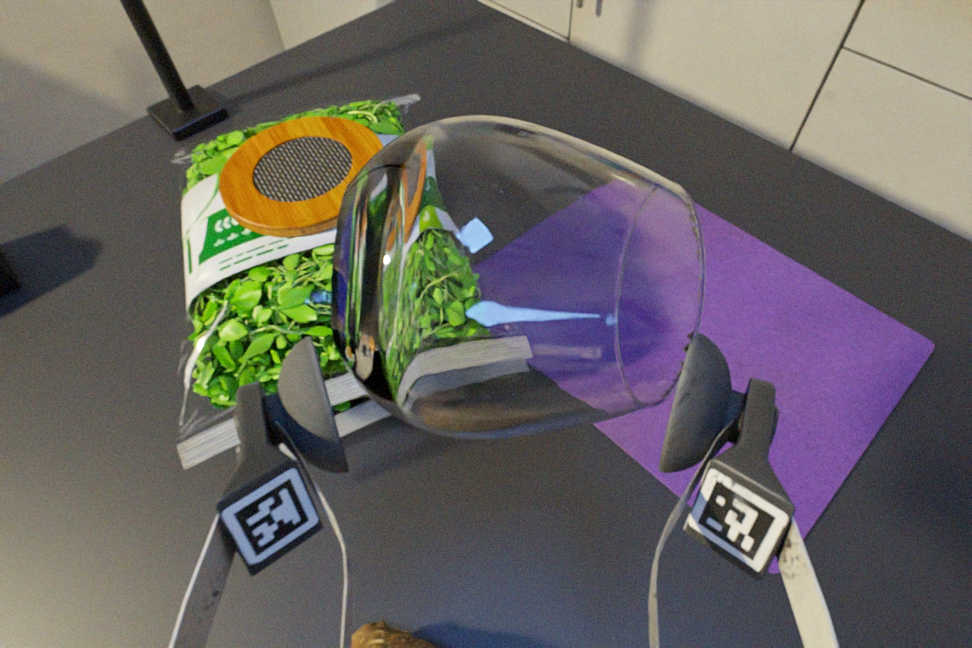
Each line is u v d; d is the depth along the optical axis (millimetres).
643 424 368
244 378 297
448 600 312
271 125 403
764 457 127
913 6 565
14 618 311
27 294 449
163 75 534
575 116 563
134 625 308
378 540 332
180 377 400
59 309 439
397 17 689
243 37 1638
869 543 323
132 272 459
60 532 338
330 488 351
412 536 333
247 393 150
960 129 595
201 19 1532
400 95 592
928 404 372
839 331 405
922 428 363
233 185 331
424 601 312
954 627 297
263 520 130
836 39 635
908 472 346
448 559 325
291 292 299
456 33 662
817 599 106
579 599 311
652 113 563
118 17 1398
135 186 521
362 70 622
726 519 128
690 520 136
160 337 420
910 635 295
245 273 324
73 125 1471
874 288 429
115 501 349
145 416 383
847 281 434
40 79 1363
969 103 576
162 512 344
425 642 265
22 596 318
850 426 362
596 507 340
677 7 756
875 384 379
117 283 453
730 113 788
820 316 413
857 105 659
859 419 365
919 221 469
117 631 306
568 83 596
